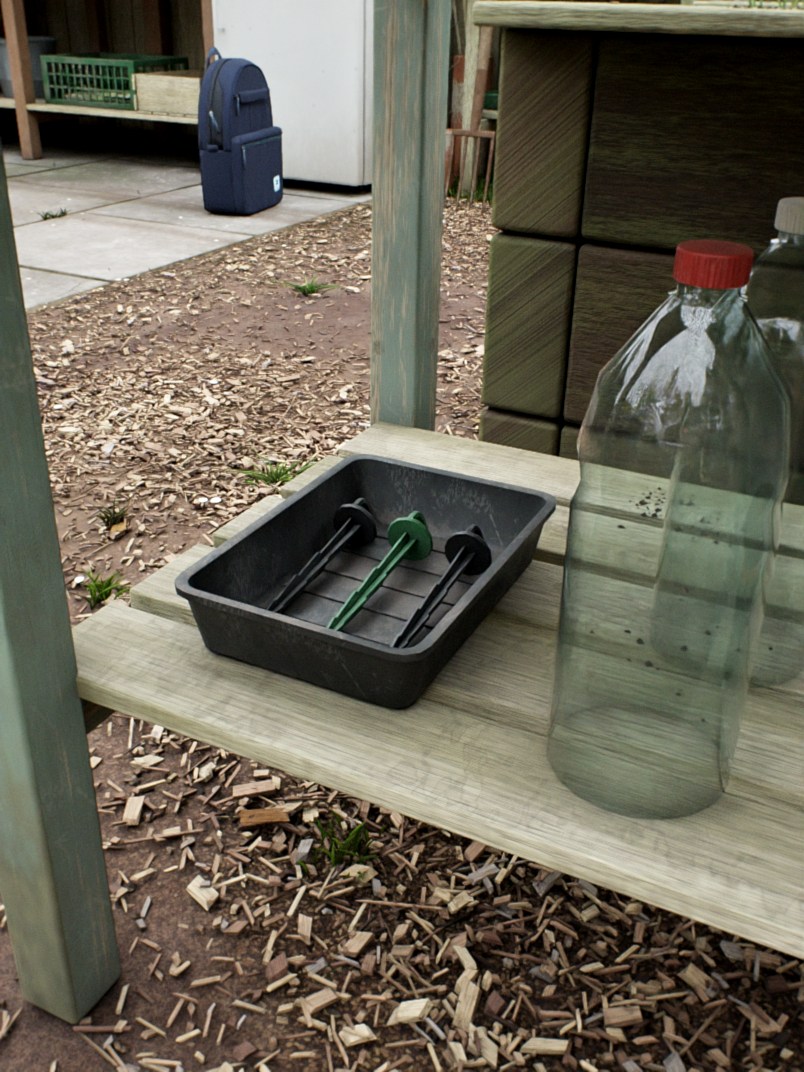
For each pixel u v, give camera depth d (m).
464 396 1.861
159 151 4.447
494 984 0.777
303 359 2.032
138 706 0.623
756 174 0.997
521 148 1.086
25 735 0.612
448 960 0.796
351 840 0.896
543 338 1.160
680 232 1.049
